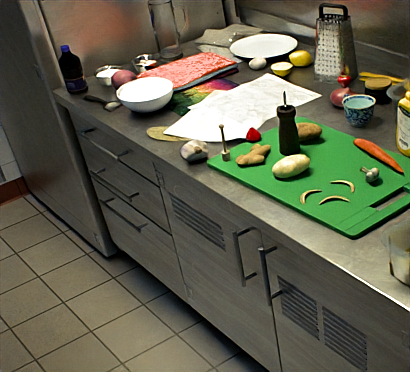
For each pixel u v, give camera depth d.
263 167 1.661
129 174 2.108
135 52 2.321
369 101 1.779
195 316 2.423
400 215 1.467
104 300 2.548
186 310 2.453
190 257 2.058
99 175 2.342
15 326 2.492
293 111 1.618
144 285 2.589
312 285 1.547
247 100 1.974
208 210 1.784
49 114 2.327
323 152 1.683
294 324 1.725
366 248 1.394
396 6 1.891
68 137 2.336
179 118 1.940
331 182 1.569
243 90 2.028
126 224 2.382
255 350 2.026
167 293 2.538
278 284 1.681
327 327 1.585
